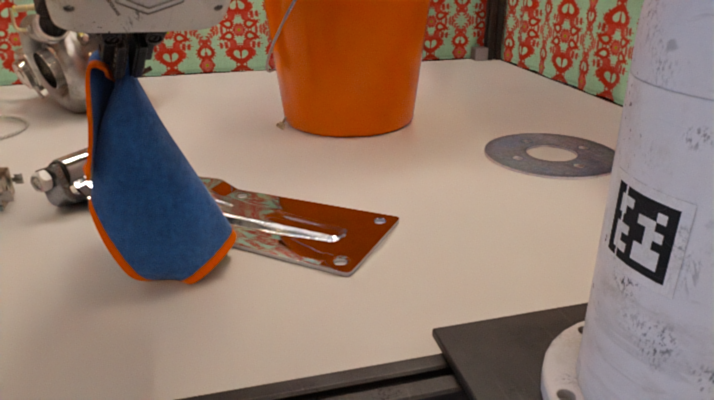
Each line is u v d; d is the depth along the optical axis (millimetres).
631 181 217
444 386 294
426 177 639
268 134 787
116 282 444
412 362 311
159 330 388
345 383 298
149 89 1040
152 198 419
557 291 429
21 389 337
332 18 690
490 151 707
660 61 196
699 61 182
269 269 461
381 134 784
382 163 681
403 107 782
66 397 331
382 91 746
